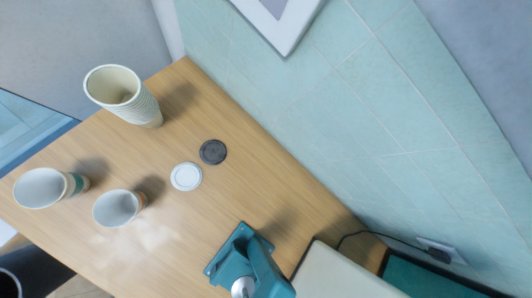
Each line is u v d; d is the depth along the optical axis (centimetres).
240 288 34.7
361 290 32.9
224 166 49.1
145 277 37.6
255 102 46.1
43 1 26.6
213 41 36.7
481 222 27.0
